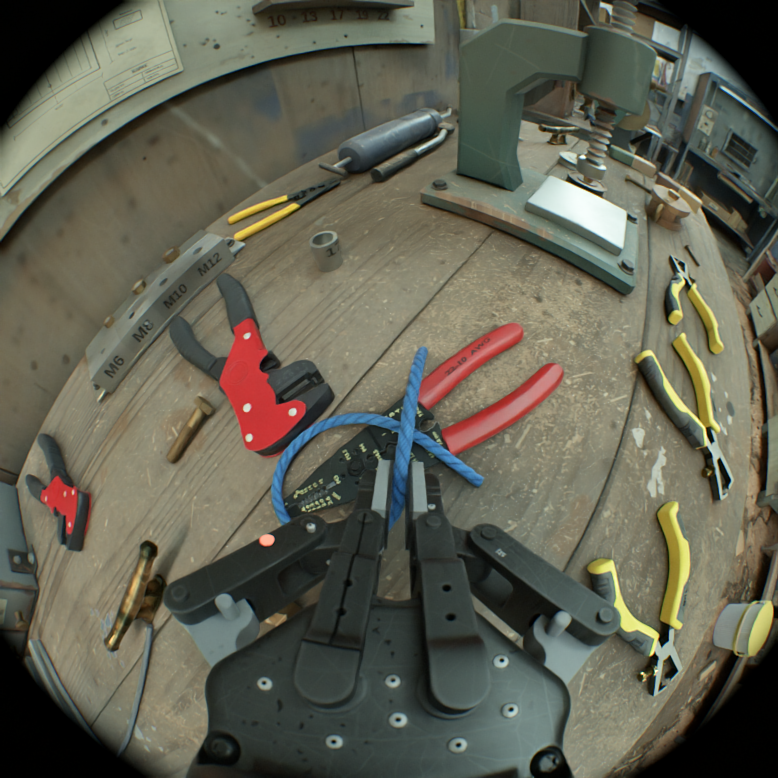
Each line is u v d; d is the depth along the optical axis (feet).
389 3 0.693
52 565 0.417
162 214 0.966
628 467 0.502
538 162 1.218
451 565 0.224
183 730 0.231
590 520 0.478
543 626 0.180
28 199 0.325
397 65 1.320
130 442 0.634
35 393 0.694
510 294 0.745
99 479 0.582
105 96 0.339
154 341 0.801
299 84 1.018
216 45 0.511
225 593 0.184
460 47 0.490
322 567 0.283
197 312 0.832
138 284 0.762
